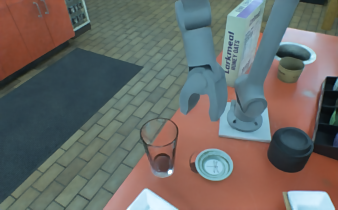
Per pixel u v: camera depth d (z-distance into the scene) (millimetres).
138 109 2124
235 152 723
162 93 2264
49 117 2087
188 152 729
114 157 1775
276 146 650
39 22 2485
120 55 2760
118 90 2315
